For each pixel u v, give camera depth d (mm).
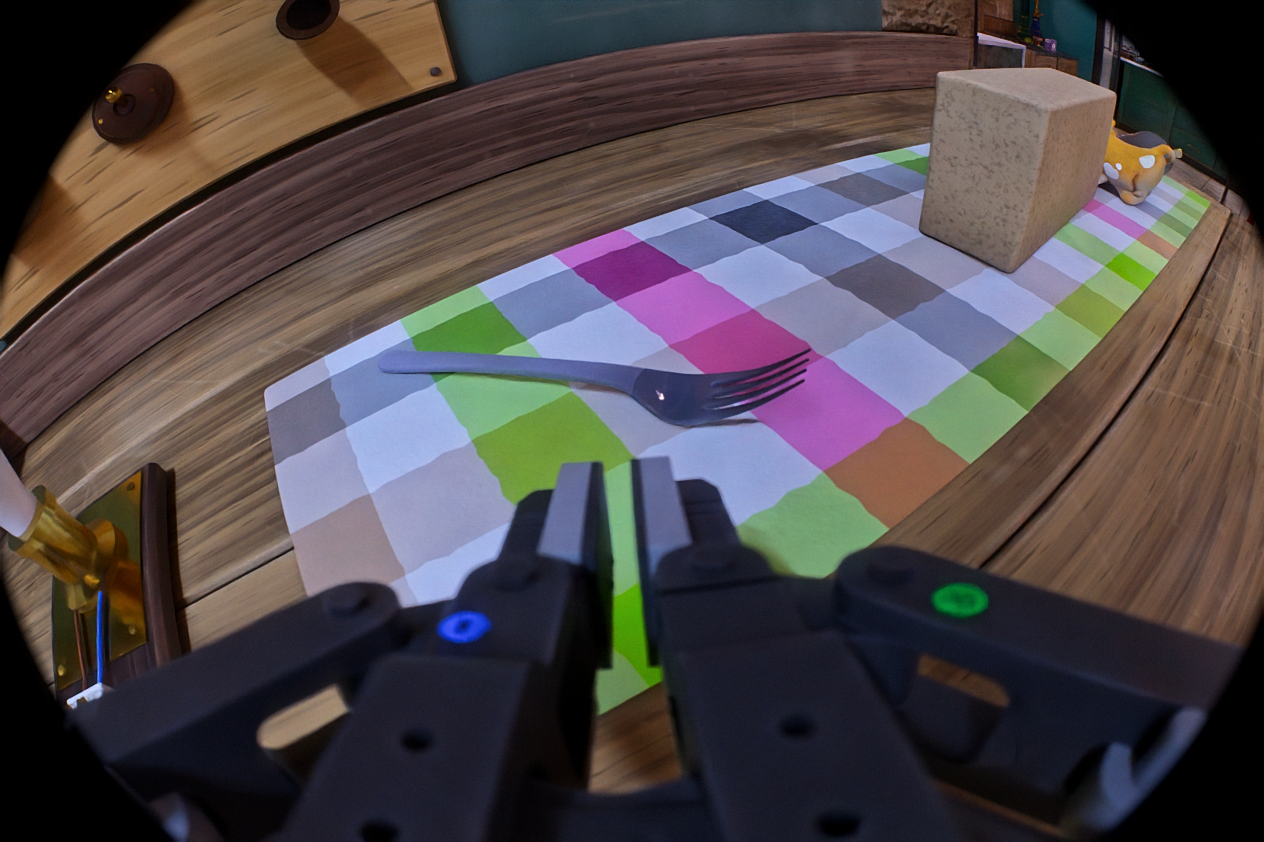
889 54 503
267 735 141
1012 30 2102
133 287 293
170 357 315
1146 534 152
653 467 95
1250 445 163
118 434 265
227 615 175
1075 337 225
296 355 284
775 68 459
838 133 426
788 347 238
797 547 175
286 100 275
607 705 147
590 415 223
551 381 239
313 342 289
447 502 202
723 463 201
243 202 312
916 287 259
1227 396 186
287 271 364
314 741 54
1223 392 188
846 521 179
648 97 427
